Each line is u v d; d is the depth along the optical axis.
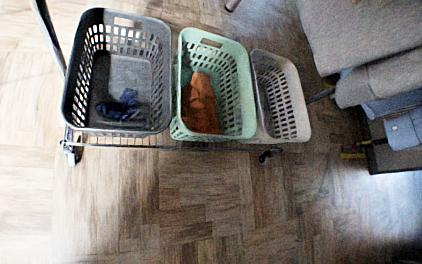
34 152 0.674
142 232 0.777
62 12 0.845
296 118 0.847
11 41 0.709
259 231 1.017
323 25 0.314
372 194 1.697
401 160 1.466
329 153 1.477
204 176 0.962
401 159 1.467
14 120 0.662
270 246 1.023
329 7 0.294
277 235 1.062
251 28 1.439
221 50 0.759
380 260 1.552
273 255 1.017
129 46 0.688
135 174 0.827
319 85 1.670
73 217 0.681
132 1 1.039
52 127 0.725
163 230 0.815
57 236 0.638
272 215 1.080
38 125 0.702
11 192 0.603
